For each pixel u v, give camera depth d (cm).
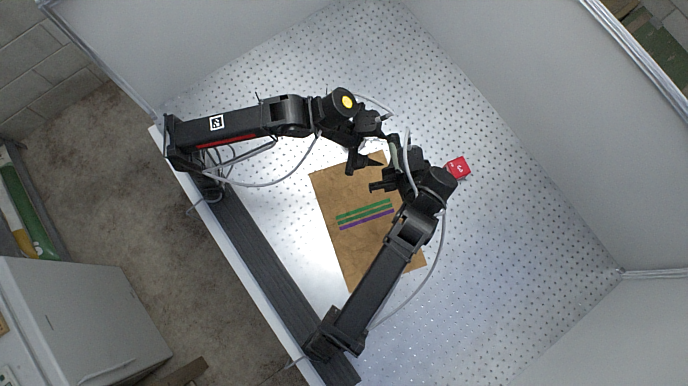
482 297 115.4
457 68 133.8
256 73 131.1
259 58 132.5
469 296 115.4
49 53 183.4
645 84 77.5
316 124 75.5
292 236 118.3
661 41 155.5
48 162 212.2
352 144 81.5
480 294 115.6
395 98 130.3
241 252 113.7
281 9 124.9
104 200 208.0
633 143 88.8
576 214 122.4
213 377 188.2
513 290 116.1
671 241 94.0
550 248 119.5
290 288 111.7
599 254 119.4
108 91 223.7
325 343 80.7
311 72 131.7
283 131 72.4
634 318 94.7
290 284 112.4
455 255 118.2
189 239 204.4
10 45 165.3
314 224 119.4
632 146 89.5
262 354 191.6
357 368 109.6
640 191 94.8
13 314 114.5
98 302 155.3
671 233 92.7
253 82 130.3
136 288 197.3
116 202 207.9
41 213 191.2
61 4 76.9
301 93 129.7
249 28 123.2
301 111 72.5
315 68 132.1
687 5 150.5
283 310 110.2
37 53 178.6
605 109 90.6
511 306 114.9
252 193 121.8
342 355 107.6
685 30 157.5
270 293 111.6
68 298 138.0
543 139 117.4
